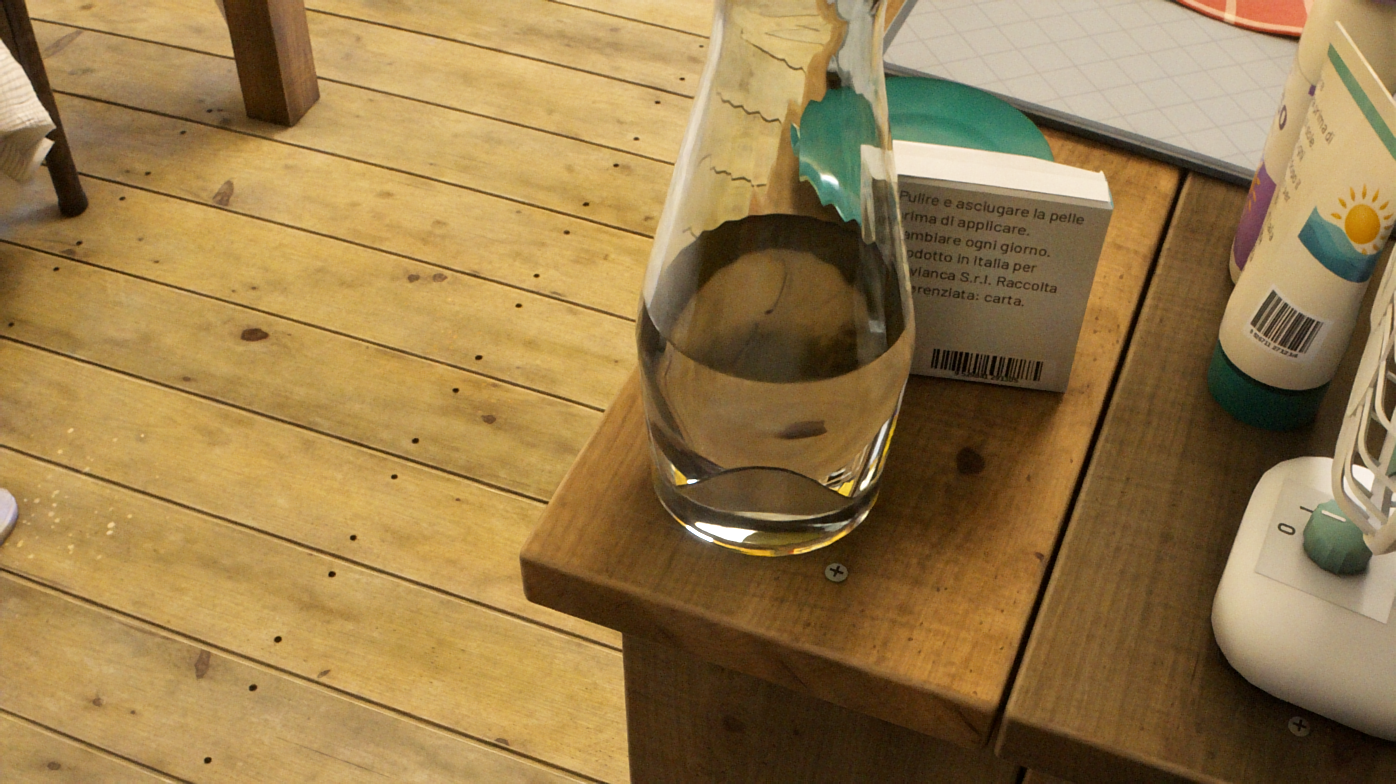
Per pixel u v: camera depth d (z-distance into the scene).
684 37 1.997
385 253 1.732
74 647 1.411
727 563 0.564
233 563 1.478
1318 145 0.548
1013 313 0.592
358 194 1.777
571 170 1.828
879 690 0.554
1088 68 0.740
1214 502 0.603
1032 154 0.685
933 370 0.619
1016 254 0.568
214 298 1.671
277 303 1.670
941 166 0.547
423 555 1.504
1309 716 0.554
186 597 1.452
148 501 1.509
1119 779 0.550
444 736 1.400
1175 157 0.711
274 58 1.749
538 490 1.560
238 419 1.575
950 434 0.608
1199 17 0.778
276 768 1.366
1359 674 0.531
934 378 0.624
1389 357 0.425
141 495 1.518
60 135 1.636
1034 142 0.688
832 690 0.563
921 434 0.607
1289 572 0.548
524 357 1.656
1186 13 0.779
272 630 1.442
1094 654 0.558
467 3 2.005
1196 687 0.555
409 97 1.886
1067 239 0.560
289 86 1.793
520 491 1.557
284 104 1.806
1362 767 0.544
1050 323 0.595
